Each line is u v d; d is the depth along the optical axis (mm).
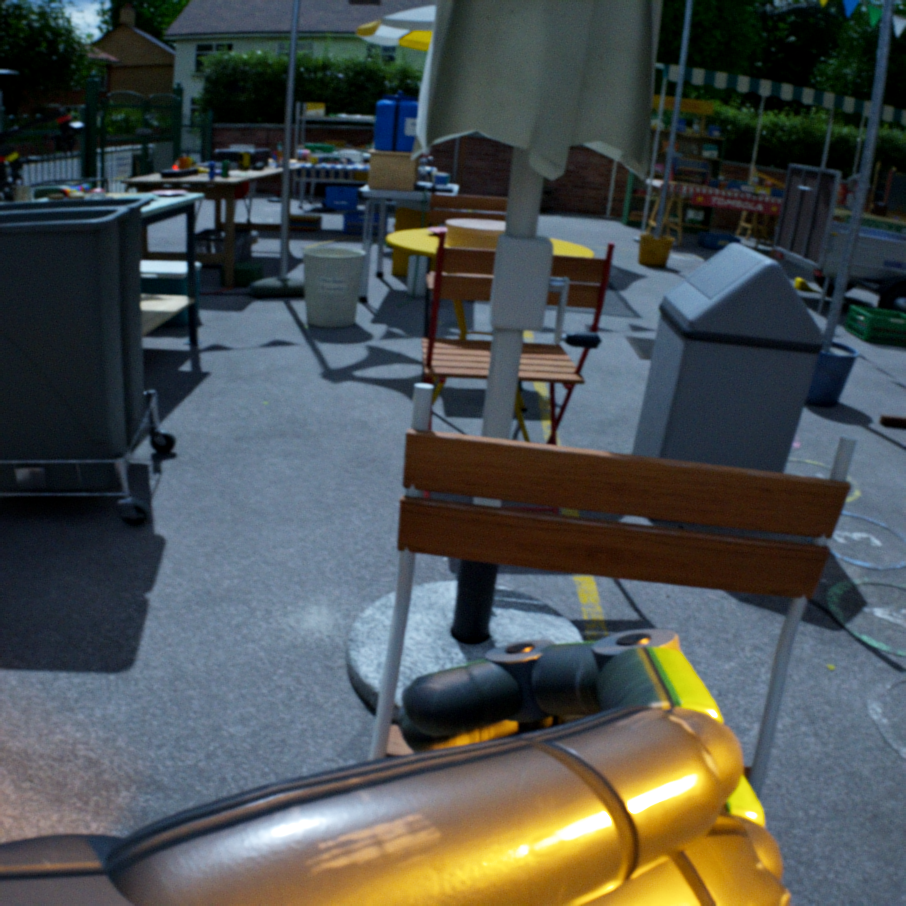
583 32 862
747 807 94
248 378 3087
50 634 1511
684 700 92
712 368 1977
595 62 909
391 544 1983
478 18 907
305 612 1683
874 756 1335
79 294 1637
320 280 3746
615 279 5802
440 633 1523
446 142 10249
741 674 1574
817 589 1905
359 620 1581
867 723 1427
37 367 1700
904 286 5051
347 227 7005
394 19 5630
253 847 60
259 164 5107
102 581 1713
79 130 2905
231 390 2945
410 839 63
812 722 1432
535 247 1132
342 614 1688
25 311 1625
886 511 2365
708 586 721
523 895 64
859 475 2627
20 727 1250
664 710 90
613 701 101
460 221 2387
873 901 1010
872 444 2934
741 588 717
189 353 3350
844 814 1197
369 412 2828
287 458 2413
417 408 699
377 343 3671
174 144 8856
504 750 76
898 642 1694
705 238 8248
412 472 718
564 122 914
